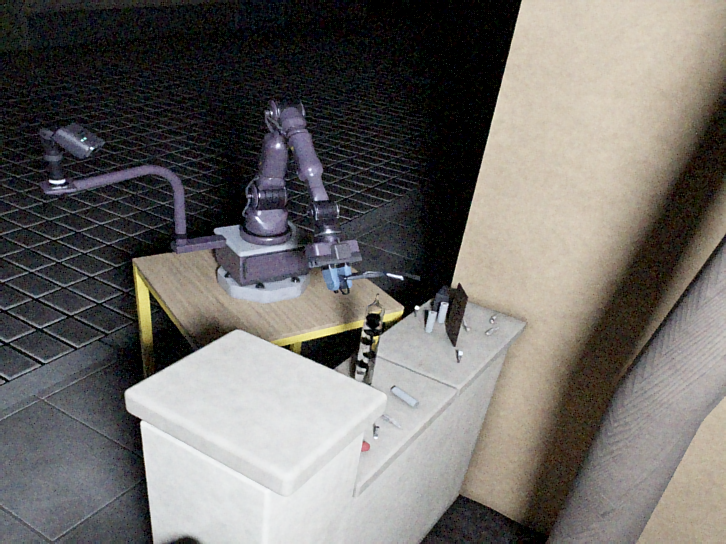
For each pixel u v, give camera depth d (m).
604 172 1.475
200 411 0.960
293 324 1.707
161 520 1.128
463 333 1.681
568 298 1.669
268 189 1.679
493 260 1.733
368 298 1.854
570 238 1.591
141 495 2.184
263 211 1.719
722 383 0.931
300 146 1.405
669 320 0.937
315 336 1.726
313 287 1.882
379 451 1.286
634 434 1.070
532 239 1.645
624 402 1.059
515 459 2.020
